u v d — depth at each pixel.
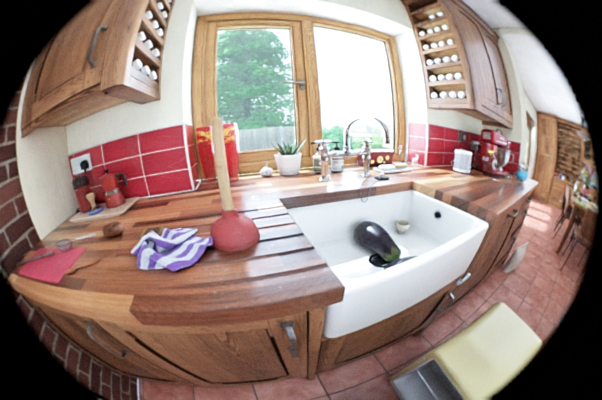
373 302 0.345
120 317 0.185
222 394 0.471
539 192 2.187
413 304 0.439
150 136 0.651
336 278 0.284
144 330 0.236
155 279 0.268
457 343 0.326
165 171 0.724
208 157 0.938
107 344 0.238
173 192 0.763
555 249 0.810
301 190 0.715
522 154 0.900
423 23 0.619
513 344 0.175
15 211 0.165
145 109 0.605
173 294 0.241
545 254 0.863
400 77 1.035
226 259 0.341
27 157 0.229
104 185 0.535
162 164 0.710
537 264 0.825
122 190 0.683
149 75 0.473
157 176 0.720
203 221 0.498
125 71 0.299
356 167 1.078
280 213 0.533
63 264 0.231
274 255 0.359
